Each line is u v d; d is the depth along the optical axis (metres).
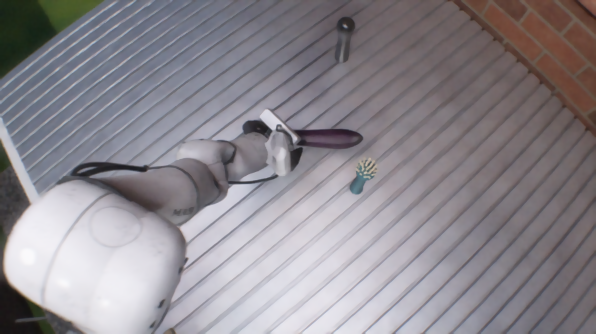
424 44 0.978
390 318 0.785
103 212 0.215
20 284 0.196
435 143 0.896
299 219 0.854
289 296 0.806
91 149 0.923
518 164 0.874
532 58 1.012
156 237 0.220
